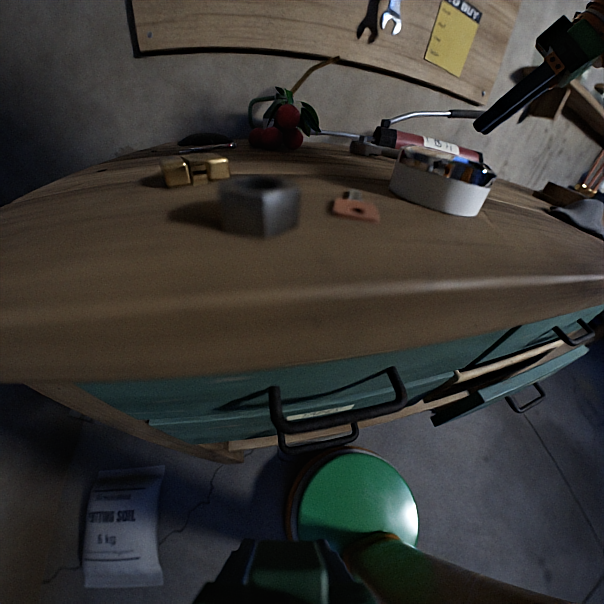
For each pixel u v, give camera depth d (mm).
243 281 56
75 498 462
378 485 504
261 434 292
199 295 51
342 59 370
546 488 575
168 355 63
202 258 63
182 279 55
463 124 520
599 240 202
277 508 566
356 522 437
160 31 265
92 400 146
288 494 559
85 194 115
